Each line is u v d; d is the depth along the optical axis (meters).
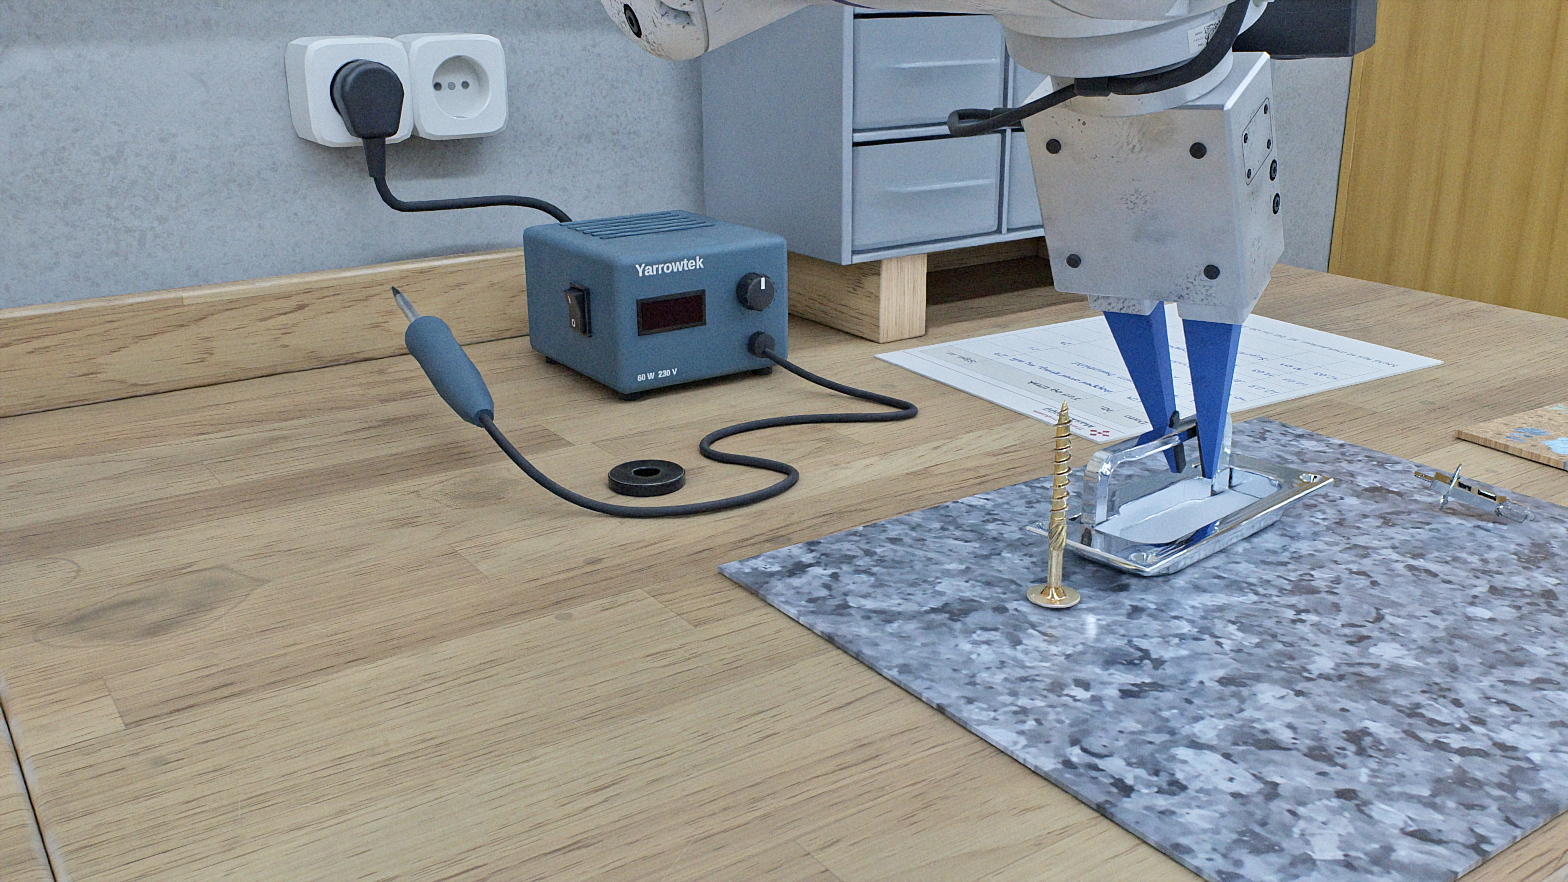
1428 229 1.451
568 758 0.448
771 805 0.423
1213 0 0.273
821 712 0.475
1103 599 0.552
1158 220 0.536
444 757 0.449
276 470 0.710
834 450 0.735
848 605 0.548
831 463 0.716
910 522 0.630
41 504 0.666
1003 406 0.806
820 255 0.911
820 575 0.575
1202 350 0.583
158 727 0.468
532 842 0.405
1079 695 0.479
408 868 0.394
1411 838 0.399
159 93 0.841
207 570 0.591
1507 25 1.346
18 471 0.711
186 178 0.862
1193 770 0.434
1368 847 0.395
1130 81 0.490
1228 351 0.576
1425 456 0.721
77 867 0.395
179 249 0.870
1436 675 0.491
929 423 0.778
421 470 0.709
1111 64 0.478
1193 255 0.537
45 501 0.670
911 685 0.486
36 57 0.799
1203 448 0.620
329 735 0.463
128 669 0.507
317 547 0.614
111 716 0.475
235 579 0.582
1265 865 0.388
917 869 0.392
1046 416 0.784
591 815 0.418
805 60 0.884
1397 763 0.437
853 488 0.681
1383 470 0.692
